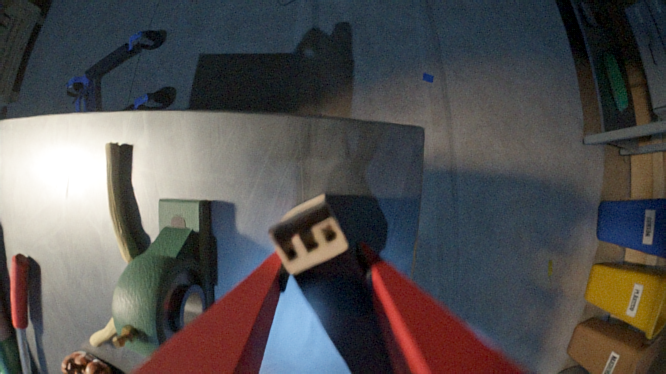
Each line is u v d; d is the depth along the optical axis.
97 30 1.055
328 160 0.169
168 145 0.168
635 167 1.001
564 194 1.042
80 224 0.163
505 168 1.043
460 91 1.058
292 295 0.163
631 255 0.943
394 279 0.069
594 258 1.026
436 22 1.076
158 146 0.167
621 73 0.915
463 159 1.041
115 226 0.152
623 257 1.029
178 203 0.152
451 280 1.013
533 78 1.073
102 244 0.162
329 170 0.168
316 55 1.055
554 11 1.111
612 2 0.932
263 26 1.060
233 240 0.165
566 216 1.036
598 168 1.056
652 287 0.502
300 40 1.058
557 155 1.053
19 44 0.887
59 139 0.166
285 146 0.169
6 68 0.833
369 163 0.169
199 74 1.044
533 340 0.996
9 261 0.156
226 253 0.164
